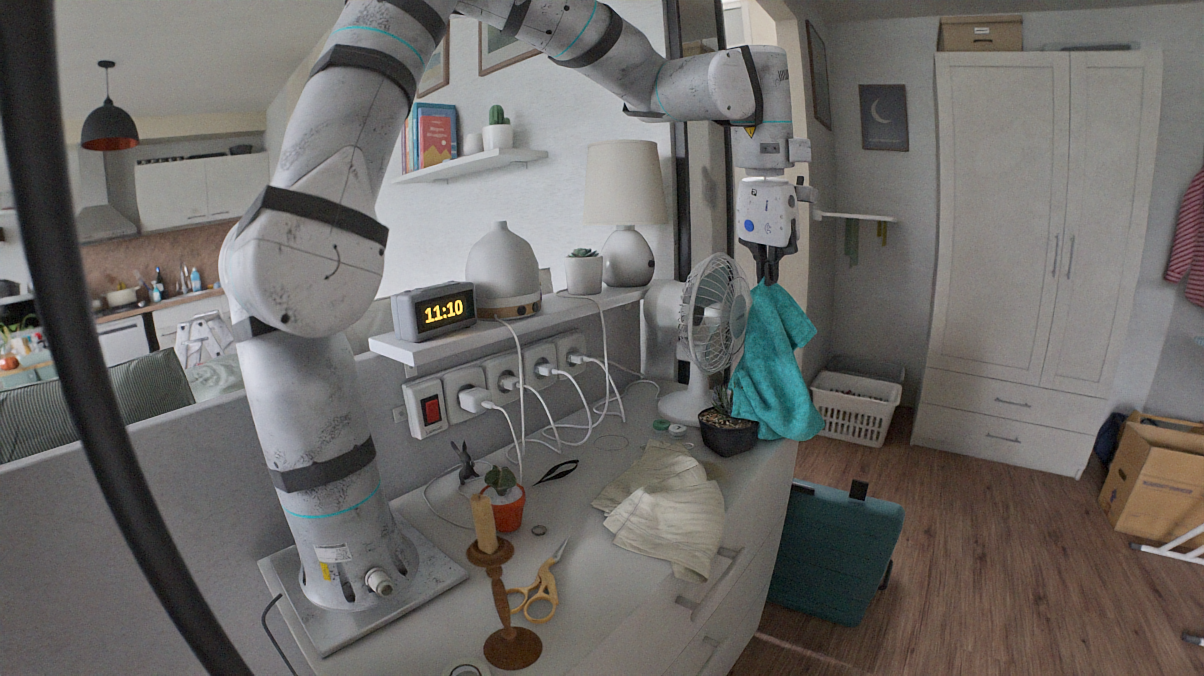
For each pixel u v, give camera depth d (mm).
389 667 356
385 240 351
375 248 340
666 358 1151
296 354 374
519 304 696
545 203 1278
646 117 671
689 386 921
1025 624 898
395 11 309
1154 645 678
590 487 690
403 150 1405
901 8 1801
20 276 1939
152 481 380
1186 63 1058
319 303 308
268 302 276
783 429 735
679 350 916
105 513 333
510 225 1389
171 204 2611
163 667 374
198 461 429
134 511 149
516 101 1250
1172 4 1020
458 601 457
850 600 1068
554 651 393
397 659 367
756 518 770
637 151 857
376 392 633
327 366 388
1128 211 1135
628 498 606
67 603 292
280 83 2623
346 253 319
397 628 408
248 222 282
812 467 2012
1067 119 1205
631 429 876
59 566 289
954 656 885
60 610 286
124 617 342
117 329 2301
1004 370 1660
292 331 299
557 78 1137
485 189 1425
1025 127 1342
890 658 946
